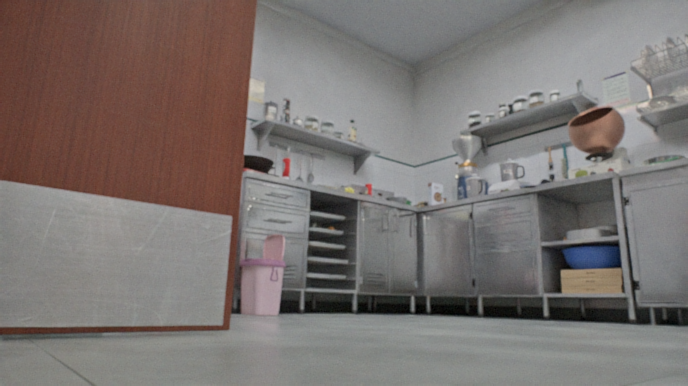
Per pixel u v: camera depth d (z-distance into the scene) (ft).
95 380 1.344
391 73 16.375
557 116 12.357
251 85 12.642
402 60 16.831
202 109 3.493
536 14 13.371
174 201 3.235
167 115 3.302
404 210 12.502
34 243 2.645
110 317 2.843
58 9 2.937
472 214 11.512
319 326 4.848
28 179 2.681
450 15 14.160
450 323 6.725
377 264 11.553
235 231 3.511
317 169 13.548
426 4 13.673
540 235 10.128
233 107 3.677
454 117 15.238
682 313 9.498
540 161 12.551
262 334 3.431
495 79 14.210
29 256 2.619
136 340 2.668
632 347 3.107
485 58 14.653
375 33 15.201
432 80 16.329
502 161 13.488
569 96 11.312
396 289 11.816
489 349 2.679
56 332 2.652
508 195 10.740
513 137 13.361
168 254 3.141
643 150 10.601
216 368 1.645
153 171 3.171
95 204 2.890
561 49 12.656
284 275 9.843
